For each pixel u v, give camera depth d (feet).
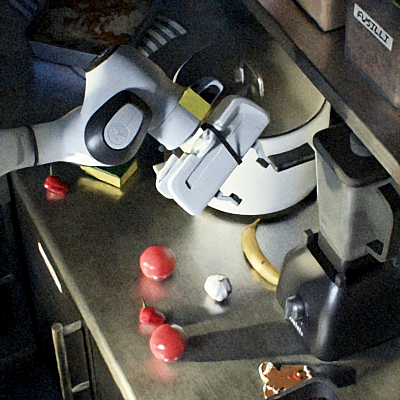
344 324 6.281
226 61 7.282
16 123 8.022
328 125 7.279
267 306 6.826
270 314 6.782
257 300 6.859
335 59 5.875
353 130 5.647
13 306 9.669
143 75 5.464
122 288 6.938
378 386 6.408
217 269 7.038
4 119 8.054
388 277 6.299
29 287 9.866
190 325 6.730
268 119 5.789
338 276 6.160
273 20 6.126
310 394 6.229
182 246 7.177
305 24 6.089
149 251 6.908
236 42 7.461
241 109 5.729
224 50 7.389
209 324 6.734
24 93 8.254
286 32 6.042
